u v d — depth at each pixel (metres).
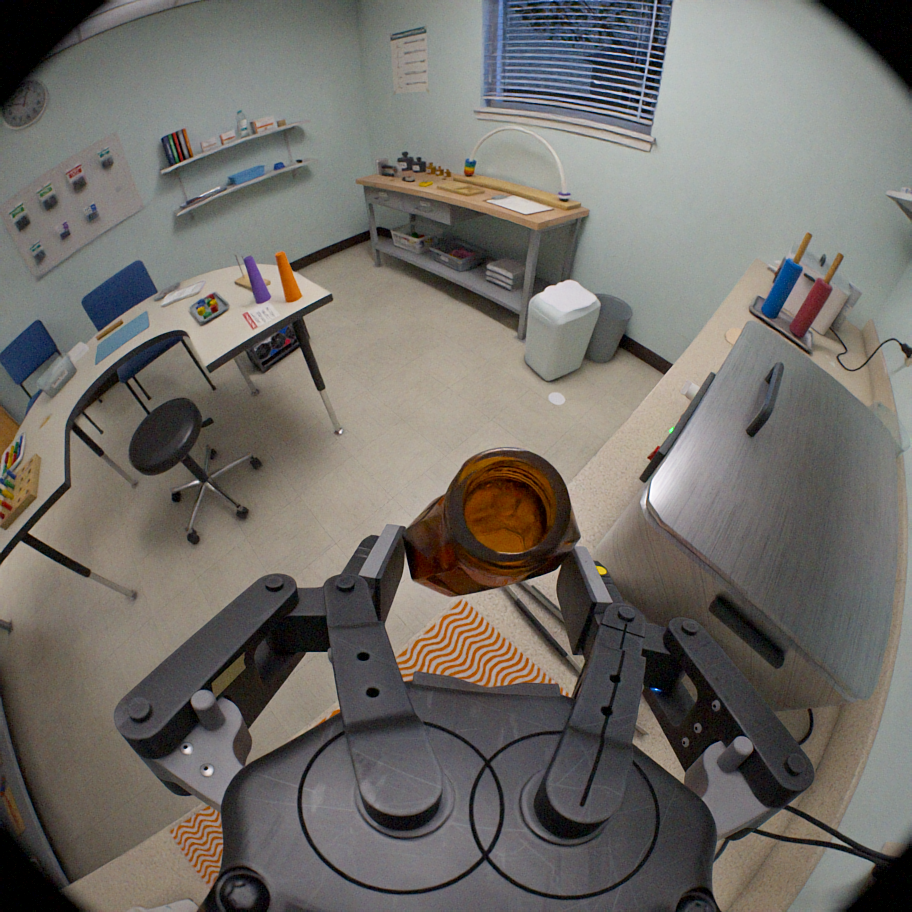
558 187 1.667
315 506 1.496
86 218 1.186
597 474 0.524
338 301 2.397
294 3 1.010
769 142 0.771
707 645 0.076
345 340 2.126
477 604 0.423
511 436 1.703
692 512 0.294
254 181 1.797
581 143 1.381
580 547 0.128
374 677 0.058
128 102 0.886
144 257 1.703
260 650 0.084
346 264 2.750
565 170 1.560
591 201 1.597
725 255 1.275
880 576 0.237
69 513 1.418
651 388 1.906
